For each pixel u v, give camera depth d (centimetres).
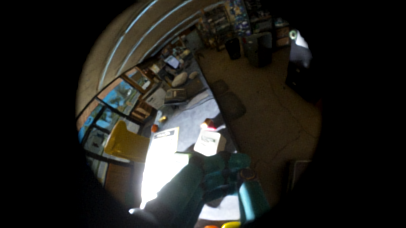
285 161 58.2
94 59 72.7
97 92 170.1
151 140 61.1
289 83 95.4
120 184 129.1
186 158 30.0
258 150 85.7
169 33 374.4
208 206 18.0
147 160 48.9
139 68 443.7
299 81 72.3
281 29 109.5
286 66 120.2
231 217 12.4
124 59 205.1
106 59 110.0
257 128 102.4
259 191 5.5
